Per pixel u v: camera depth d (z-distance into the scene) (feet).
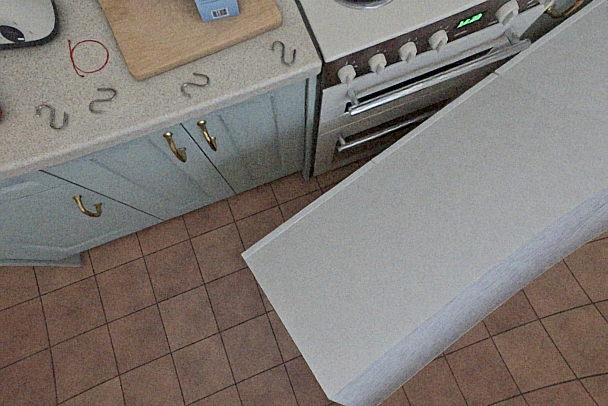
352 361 2.161
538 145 2.581
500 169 2.556
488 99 2.884
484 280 2.434
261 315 4.818
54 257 4.322
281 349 4.733
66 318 4.824
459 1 2.373
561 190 2.384
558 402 4.636
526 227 2.314
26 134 2.170
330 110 3.028
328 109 2.994
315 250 2.582
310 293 2.431
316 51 2.293
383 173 2.773
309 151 3.993
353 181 2.803
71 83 2.236
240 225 5.062
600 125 2.554
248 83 2.239
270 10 2.265
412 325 2.181
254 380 4.660
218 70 2.257
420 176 2.681
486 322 4.801
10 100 2.210
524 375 4.682
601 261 4.965
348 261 2.480
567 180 2.408
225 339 4.760
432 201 2.556
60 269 4.949
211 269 4.941
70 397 4.646
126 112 2.200
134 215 3.962
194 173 3.470
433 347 3.463
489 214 2.411
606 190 2.446
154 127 2.241
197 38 2.227
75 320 4.818
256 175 4.281
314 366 2.198
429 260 2.351
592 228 3.727
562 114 2.661
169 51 2.209
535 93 2.807
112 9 2.261
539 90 2.810
